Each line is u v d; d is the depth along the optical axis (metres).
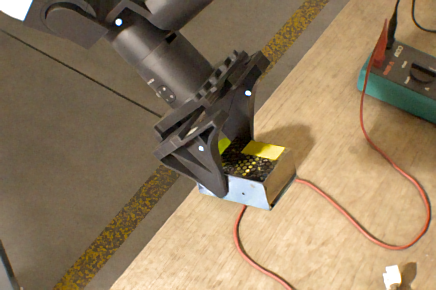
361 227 1.035
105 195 2.077
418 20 1.257
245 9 2.476
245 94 0.848
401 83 1.122
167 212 2.049
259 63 0.822
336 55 1.209
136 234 2.011
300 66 1.195
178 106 0.810
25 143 2.170
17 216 2.035
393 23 1.120
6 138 2.179
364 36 1.233
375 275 0.994
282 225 1.036
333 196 1.063
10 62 2.342
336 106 1.151
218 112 0.770
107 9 0.774
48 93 2.273
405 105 1.134
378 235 1.028
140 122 2.216
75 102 2.255
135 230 2.017
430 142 1.116
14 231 2.009
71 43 2.387
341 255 1.011
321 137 1.119
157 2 0.754
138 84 2.295
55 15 0.750
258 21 2.446
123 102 2.256
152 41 0.791
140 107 2.246
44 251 1.977
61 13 0.748
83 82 2.298
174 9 0.753
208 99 0.776
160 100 2.261
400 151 1.106
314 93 1.165
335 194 1.064
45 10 0.754
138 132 2.196
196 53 0.811
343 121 1.136
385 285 0.986
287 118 1.138
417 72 1.129
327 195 1.063
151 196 2.076
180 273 0.994
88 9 0.751
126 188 2.090
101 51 2.368
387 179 1.079
